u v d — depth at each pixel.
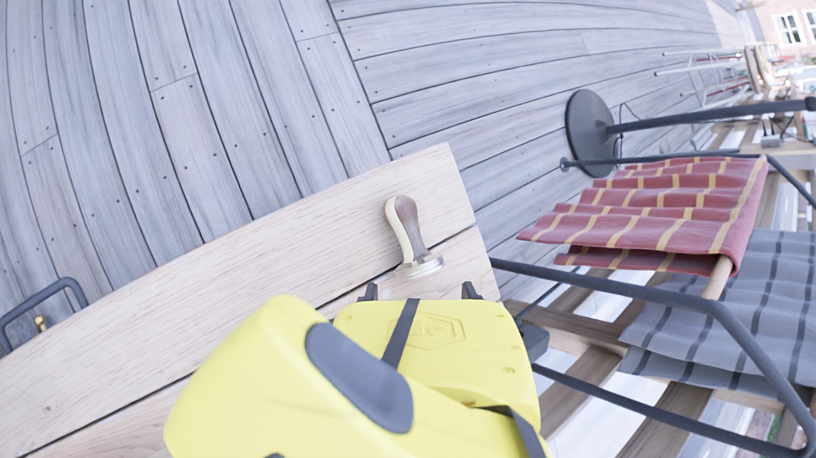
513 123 1.296
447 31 1.155
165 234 0.816
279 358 0.070
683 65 2.218
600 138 1.450
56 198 0.663
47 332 0.259
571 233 0.767
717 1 3.563
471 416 0.089
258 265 0.369
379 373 0.087
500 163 1.272
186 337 0.336
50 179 0.650
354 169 1.036
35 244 0.636
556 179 1.413
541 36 1.370
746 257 0.622
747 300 0.535
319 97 0.978
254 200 0.917
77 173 0.690
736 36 4.090
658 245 0.547
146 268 0.794
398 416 0.074
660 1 2.101
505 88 1.276
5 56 0.513
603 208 0.806
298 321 0.080
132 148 0.759
